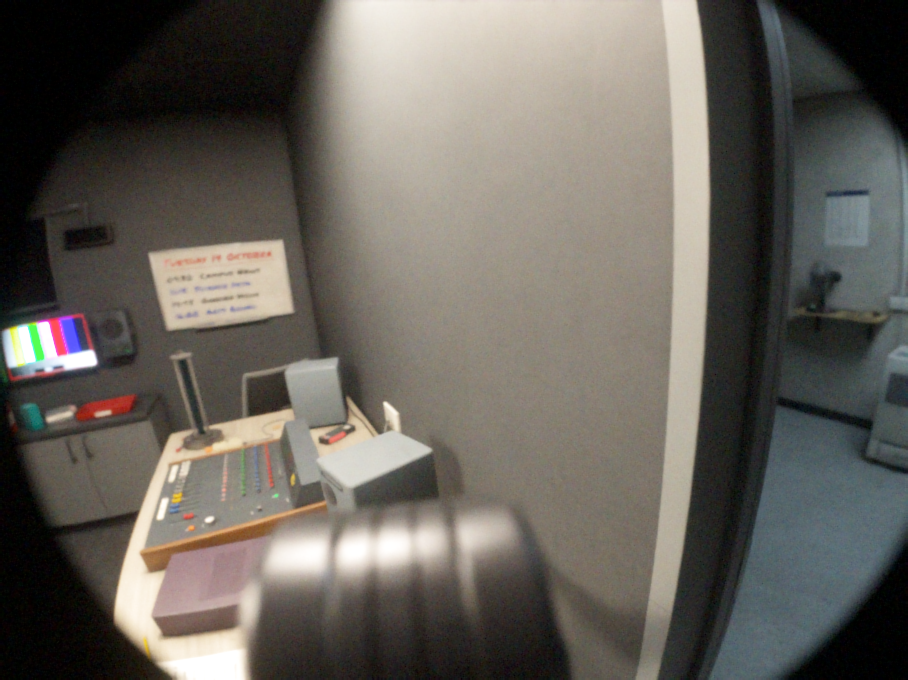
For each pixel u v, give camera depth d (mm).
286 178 2583
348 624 107
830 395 2871
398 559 124
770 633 1277
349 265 1570
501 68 535
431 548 128
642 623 506
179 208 2318
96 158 2025
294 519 147
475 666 105
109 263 2185
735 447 429
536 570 122
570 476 590
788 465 2363
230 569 828
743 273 372
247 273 2574
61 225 2003
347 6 1056
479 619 110
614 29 368
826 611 1299
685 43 305
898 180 2173
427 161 793
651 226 391
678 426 400
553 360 571
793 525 1838
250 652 99
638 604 507
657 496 451
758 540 1780
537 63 473
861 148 2329
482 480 869
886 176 2238
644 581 491
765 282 380
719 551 470
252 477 1241
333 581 117
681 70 316
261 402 2055
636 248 413
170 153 2228
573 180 468
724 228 344
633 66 363
